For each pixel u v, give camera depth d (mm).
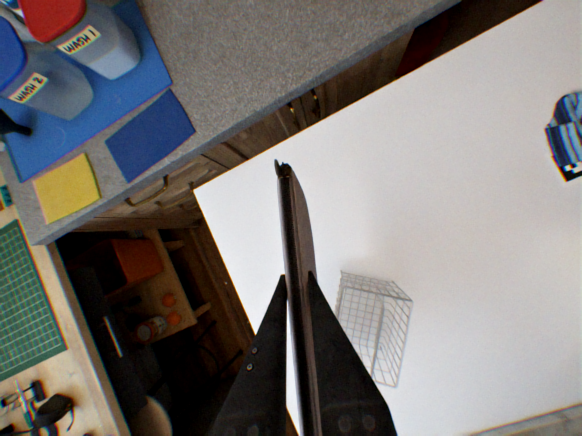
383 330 492
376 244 494
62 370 702
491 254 457
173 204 843
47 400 680
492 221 456
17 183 667
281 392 96
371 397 85
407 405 484
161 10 586
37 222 655
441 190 472
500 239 454
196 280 1502
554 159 435
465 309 465
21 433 730
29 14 466
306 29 522
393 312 488
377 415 80
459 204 466
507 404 452
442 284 472
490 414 458
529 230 445
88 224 779
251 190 542
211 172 847
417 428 481
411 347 482
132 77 597
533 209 444
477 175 461
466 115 464
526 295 447
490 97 456
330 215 511
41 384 716
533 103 444
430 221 476
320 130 514
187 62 573
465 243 465
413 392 482
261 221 538
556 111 435
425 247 477
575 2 432
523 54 447
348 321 489
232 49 553
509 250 451
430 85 475
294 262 140
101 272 1258
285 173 140
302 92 554
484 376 459
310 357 143
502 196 453
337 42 511
